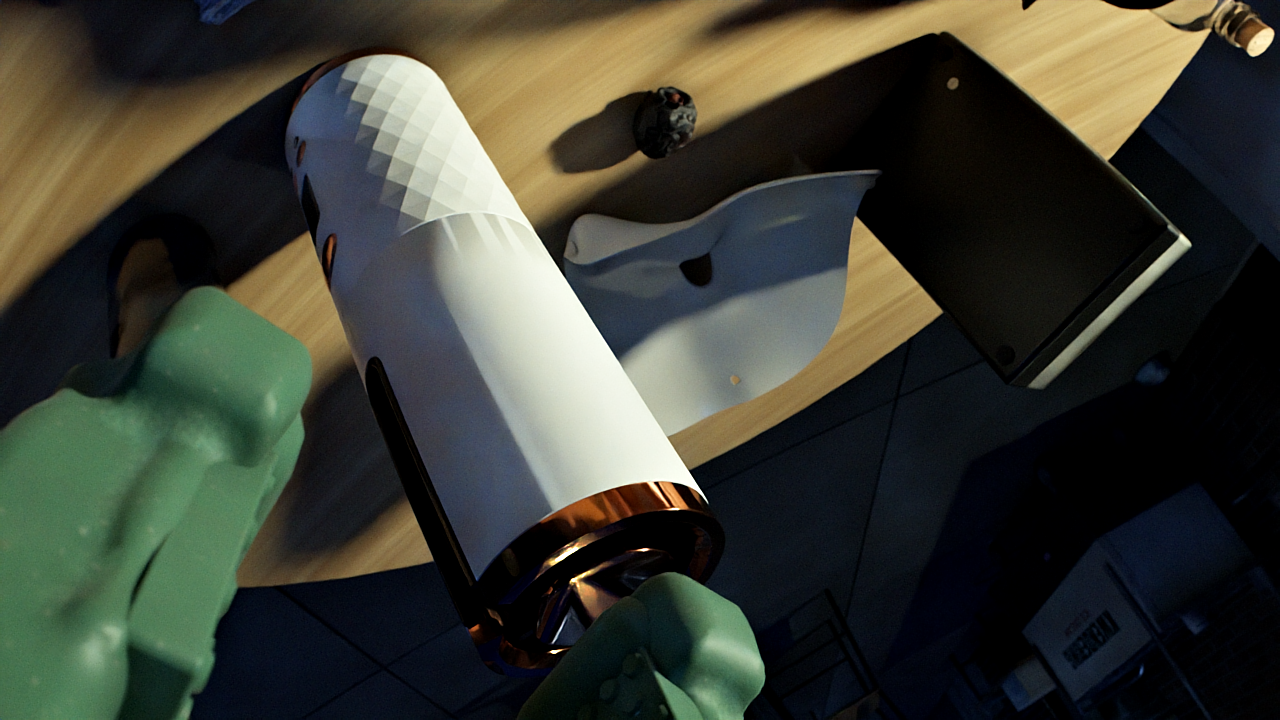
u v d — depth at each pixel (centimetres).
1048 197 29.0
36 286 16.1
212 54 14.5
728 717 9.7
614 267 32.1
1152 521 315.1
